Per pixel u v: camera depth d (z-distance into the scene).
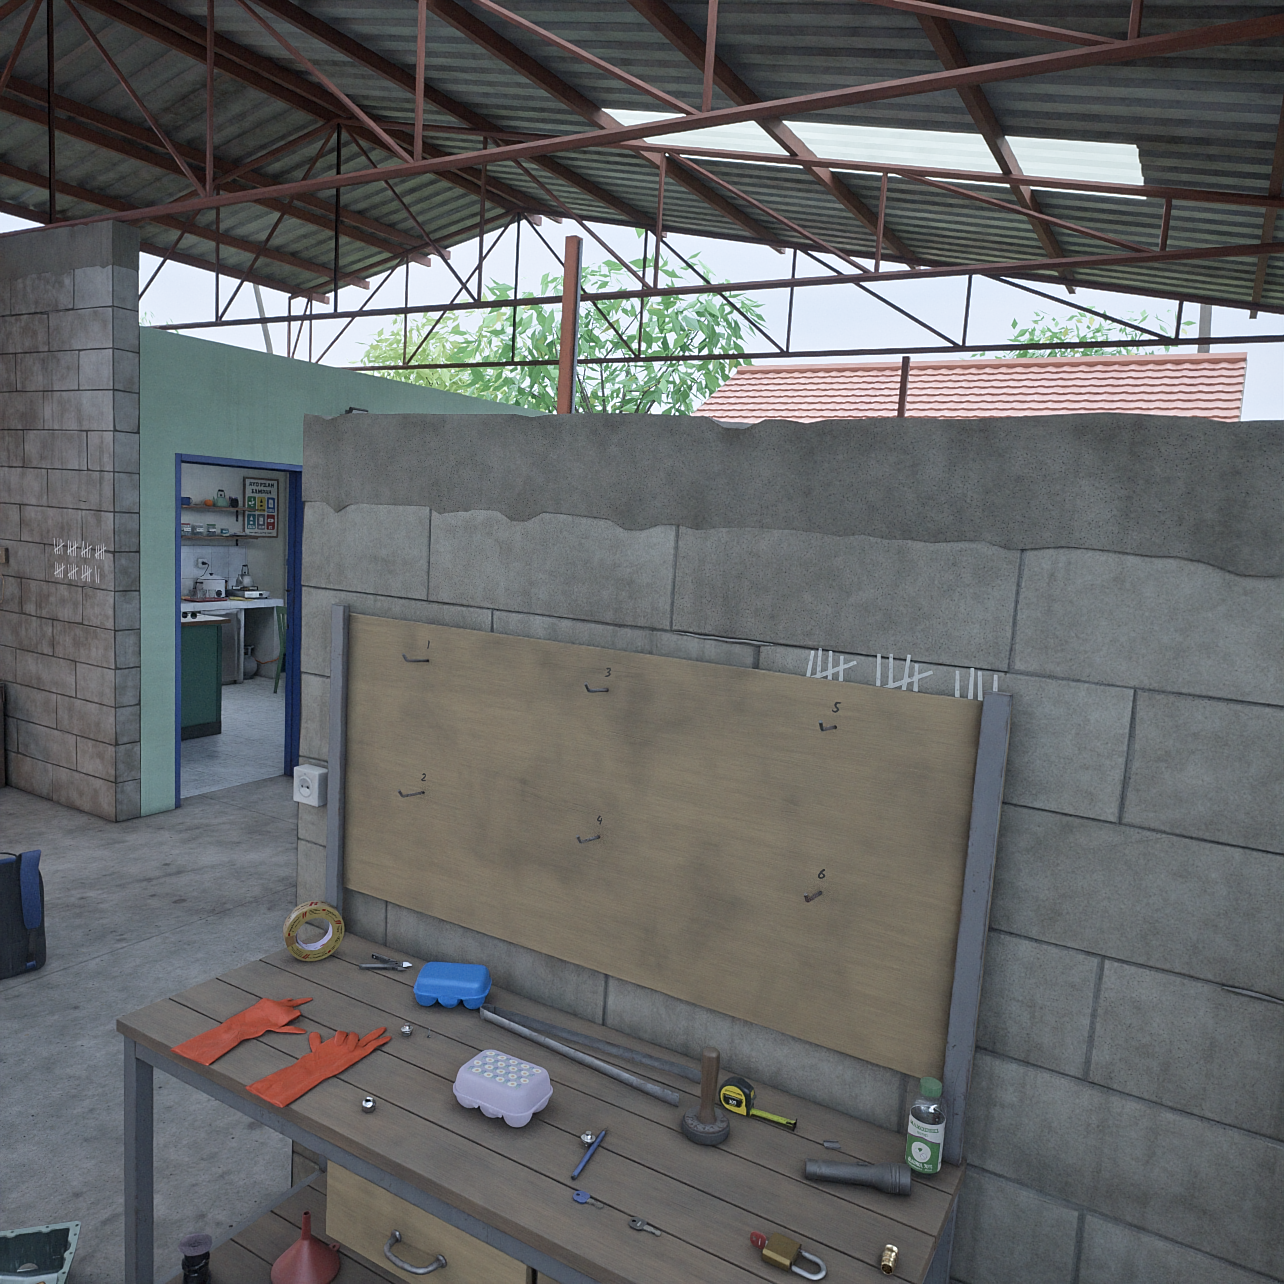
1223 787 1.434
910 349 7.163
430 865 2.212
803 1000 1.775
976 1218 1.668
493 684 2.080
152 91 6.632
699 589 1.839
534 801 2.049
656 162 6.215
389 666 2.228
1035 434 1.524
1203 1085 1.479
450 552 2.137
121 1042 3.286
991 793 1.561
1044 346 6.710
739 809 1.810
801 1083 1.814
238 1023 1.936
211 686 7.498
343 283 10.420
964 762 1.598
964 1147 1.669
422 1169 1.551
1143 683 1.477
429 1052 1.885
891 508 1.644
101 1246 2.398
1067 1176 1.587
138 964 3.833
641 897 1.934
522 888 2.084
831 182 5.788
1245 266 5.693
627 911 1.953
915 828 1.647
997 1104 1.635
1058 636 1.532
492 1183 1.529
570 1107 1.738
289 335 10.416
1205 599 1.428
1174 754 1.463
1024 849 1.582
